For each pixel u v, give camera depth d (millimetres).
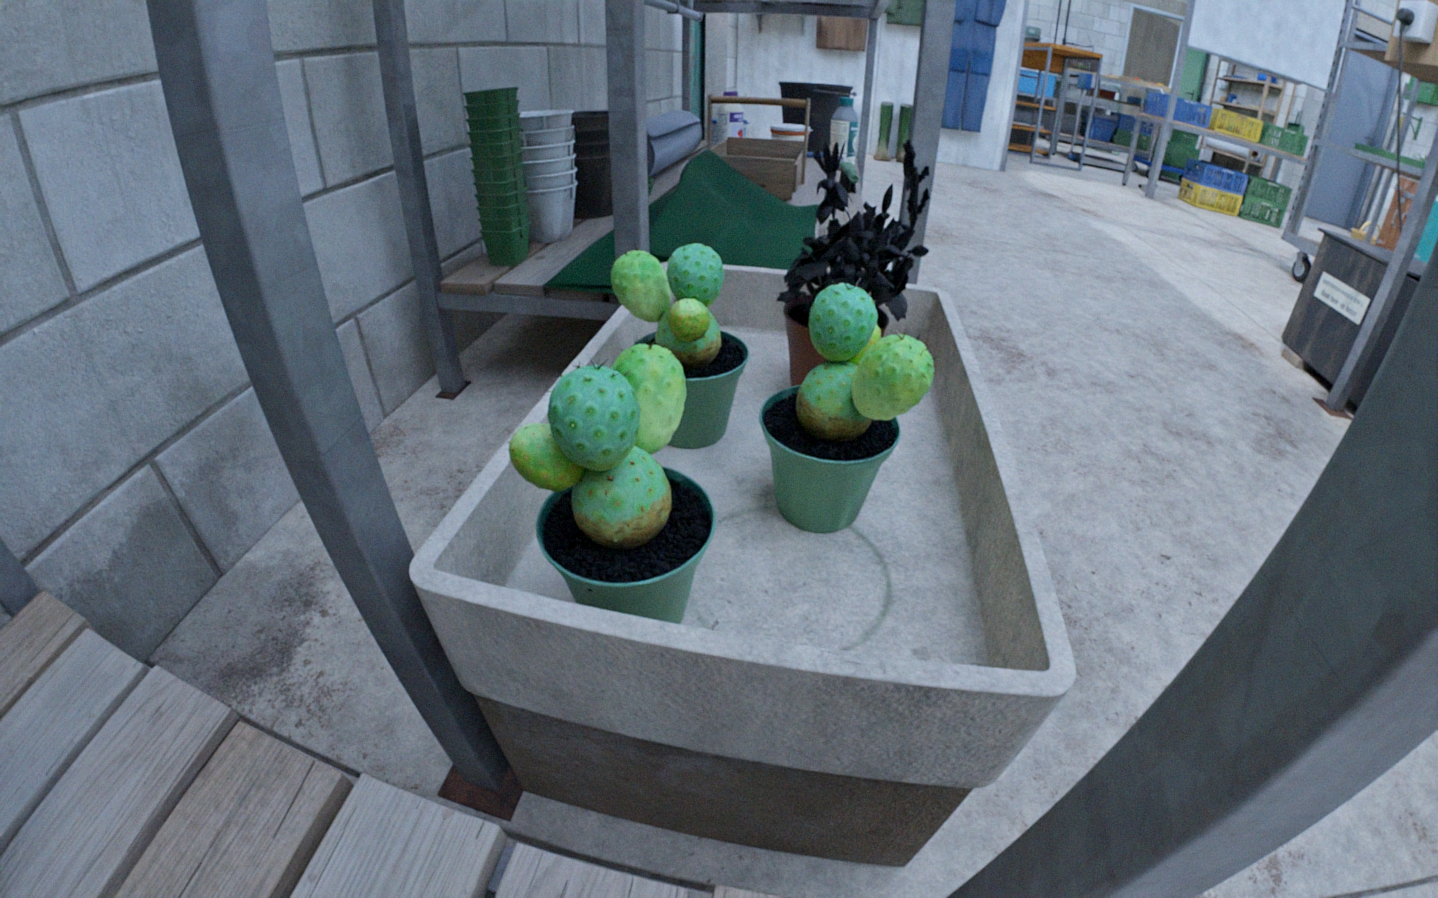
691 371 492
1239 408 1047
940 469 510
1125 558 701
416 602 336
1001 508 364
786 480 424
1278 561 80
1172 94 3055
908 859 397
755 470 508
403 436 924
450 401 1017
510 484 388
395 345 967
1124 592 652
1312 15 2442
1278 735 70
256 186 189
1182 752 95
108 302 454
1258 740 75
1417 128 2677
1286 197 3226
